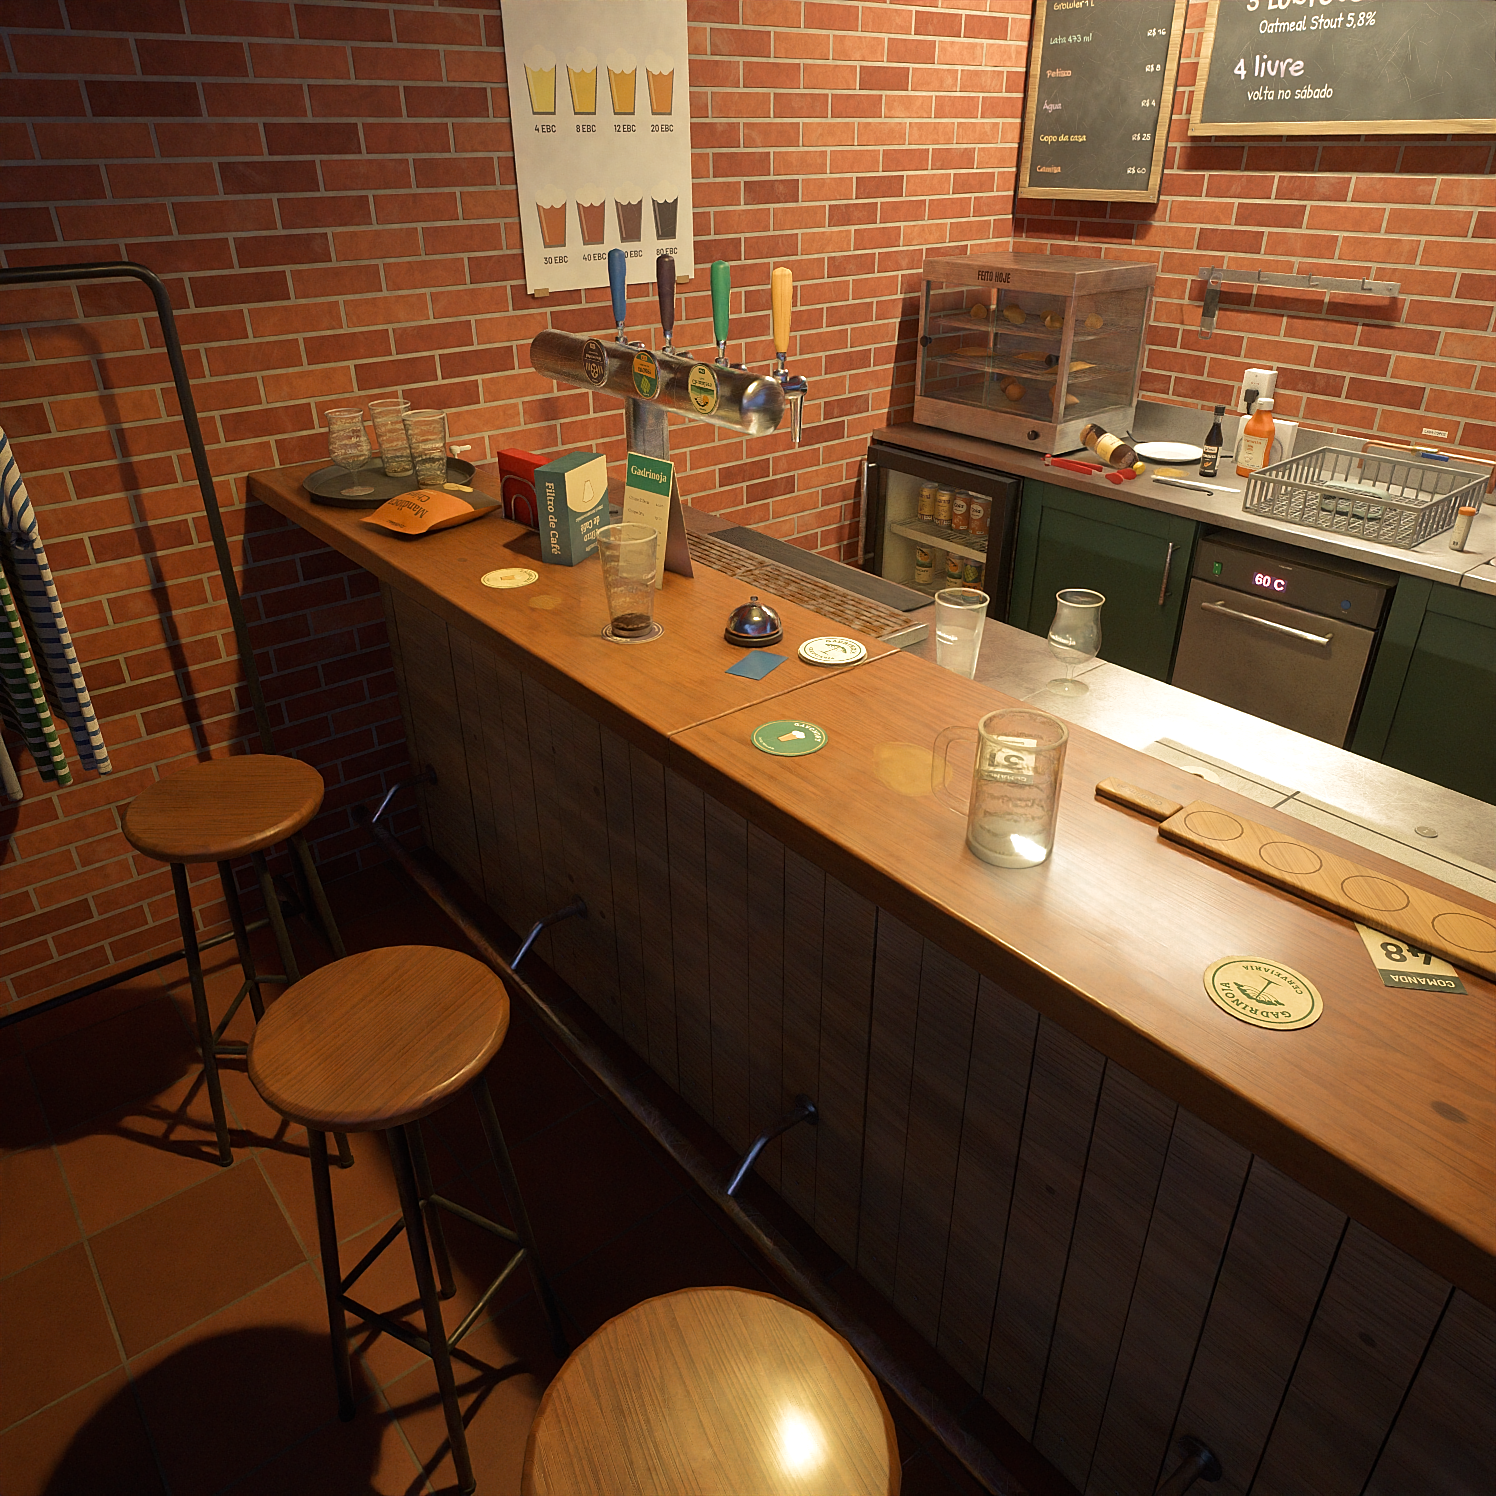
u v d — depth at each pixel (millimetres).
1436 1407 1094
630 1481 932
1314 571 2649
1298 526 2681
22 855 2472
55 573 2310
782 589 2197
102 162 2108
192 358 2323
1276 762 1639
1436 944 983
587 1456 950
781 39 2899
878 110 3171
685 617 1702
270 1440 1702
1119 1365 1446
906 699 1448
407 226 2492
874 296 3414
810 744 1340
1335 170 2884
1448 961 981
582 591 1804
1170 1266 1318
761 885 1781
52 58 2008
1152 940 1011
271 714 2709
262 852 1878
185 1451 1689
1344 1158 797
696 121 2834
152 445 2335
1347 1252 1120
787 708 1428
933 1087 1583
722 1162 2155
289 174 2310
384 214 2453
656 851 2028
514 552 1977
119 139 2112
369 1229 2030
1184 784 1253
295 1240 2011
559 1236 2013
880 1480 930
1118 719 1764
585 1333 1850
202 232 2251
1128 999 943
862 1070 1711
